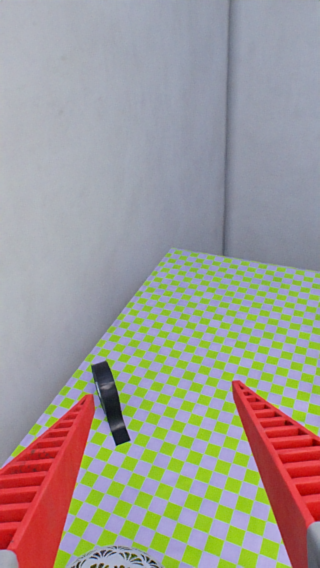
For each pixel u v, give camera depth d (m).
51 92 0.769
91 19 0.834
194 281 1.041
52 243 0.853
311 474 0.135
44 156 0.784
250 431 0.180
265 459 0.153
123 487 0.638
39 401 0.914
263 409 0.183
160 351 0.859
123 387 0.790
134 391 0.781
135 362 0.839
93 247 0.996
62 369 0.972
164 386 0.787
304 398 0.747
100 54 0.881
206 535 0.578
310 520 0.108
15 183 0.730
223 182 1.862
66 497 0.158
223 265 1.089
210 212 1.771
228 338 0.877
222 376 0.798
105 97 0.927
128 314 0.956
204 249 1.791
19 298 0.794
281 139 1.707
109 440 0.703
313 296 0.969
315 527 0.106
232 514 0.598
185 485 0.635
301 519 0.111
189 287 1.023
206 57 1.413
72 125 0.841
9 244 0.744
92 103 0.888
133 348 0.870
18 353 0.821
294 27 1.489
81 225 0.934
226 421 0.719
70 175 0.865
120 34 0.934
